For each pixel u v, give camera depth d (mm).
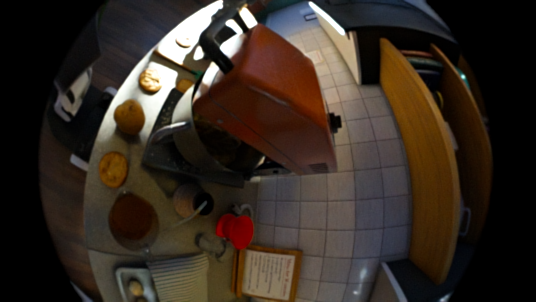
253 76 94
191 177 342
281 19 1252
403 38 179
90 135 353
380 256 304
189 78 369
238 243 411
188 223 339
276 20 1316
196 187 306
